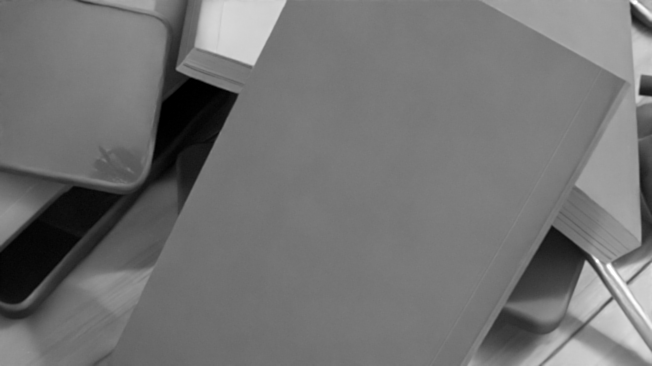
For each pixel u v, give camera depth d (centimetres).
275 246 34.6
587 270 42.1
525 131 31.1
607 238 38.3
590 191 37.2
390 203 32.9
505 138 31.4
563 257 40.1
